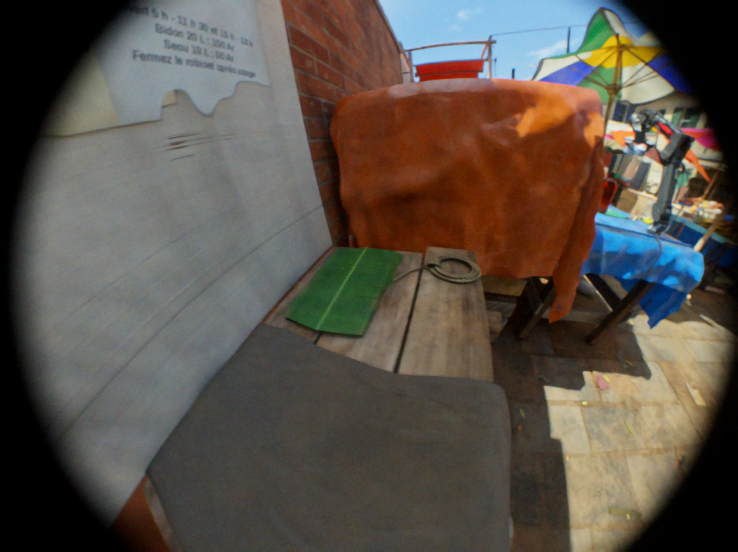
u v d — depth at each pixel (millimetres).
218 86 180
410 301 351
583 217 344
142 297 157
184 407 203
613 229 384
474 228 510
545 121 266
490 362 224
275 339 306
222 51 152
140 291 154
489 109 320
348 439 172
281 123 347
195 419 174
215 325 285
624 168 4489
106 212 100
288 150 396
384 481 130
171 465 112
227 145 246
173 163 168
